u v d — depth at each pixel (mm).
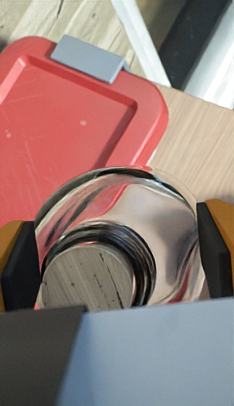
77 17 638
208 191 489
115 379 51
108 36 700
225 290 114
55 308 63
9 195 465
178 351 54
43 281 116
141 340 56
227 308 60
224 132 500
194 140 504
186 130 508
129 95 459
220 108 507
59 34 627
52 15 602
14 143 477
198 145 502
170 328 58
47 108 480
